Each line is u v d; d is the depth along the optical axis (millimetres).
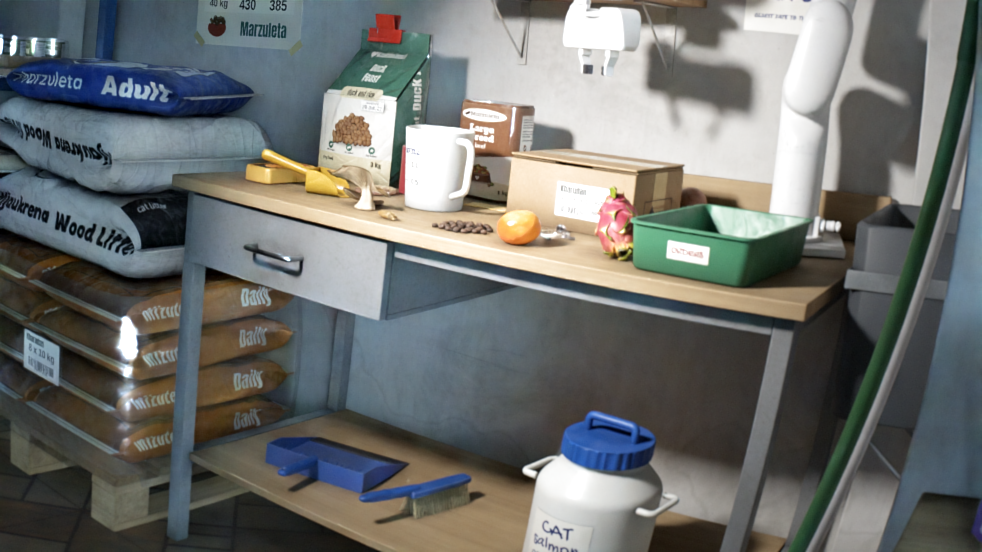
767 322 1258
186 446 2100
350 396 2514
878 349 870
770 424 1225
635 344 1981
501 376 2207
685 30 1979
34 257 2477
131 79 2406
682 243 1371
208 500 2304
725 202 1854
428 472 2067
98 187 2344
